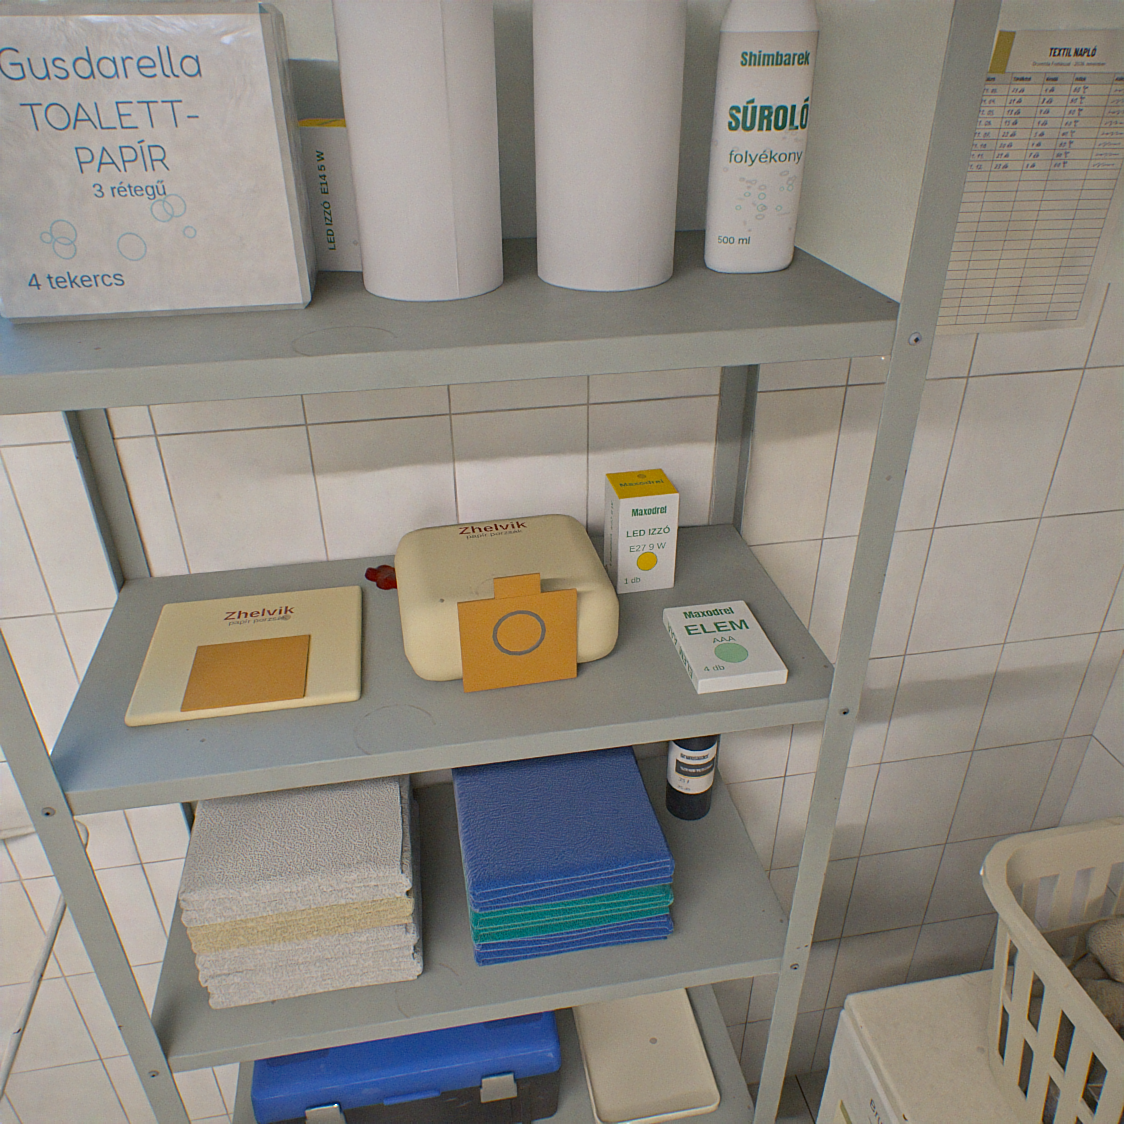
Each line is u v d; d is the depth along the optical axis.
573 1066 1.295
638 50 0.640
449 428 0.996
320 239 0.775
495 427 1.004
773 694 0.831
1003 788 1.461
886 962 1.647
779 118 0.707
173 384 0.587
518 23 0.816
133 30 0.581
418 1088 1.138
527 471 1.038
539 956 1.007
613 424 1.027
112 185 0.622
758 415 1.053
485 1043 1.148
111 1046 1.402
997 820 1.499
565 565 0.862
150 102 0.602
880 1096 0.939
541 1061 1.156
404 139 0.644
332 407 0.962
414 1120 1.175
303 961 0.948
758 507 1.115
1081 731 1.424
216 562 1.028
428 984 0.985
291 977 0.955
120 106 0.600
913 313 0.647
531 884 0.952
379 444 0.991
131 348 0.610
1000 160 0.952
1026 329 1.055
